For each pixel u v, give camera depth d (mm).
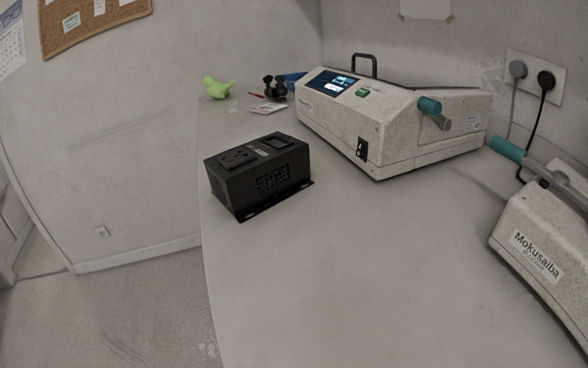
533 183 194
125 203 1142
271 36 999
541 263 146
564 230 128
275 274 237
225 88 869
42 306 897
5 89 495
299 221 302
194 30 860
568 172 204
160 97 960
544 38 225
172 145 1101
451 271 213
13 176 708
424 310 184
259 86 1054
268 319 195
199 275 1270
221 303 210
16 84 532
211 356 874
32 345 619
